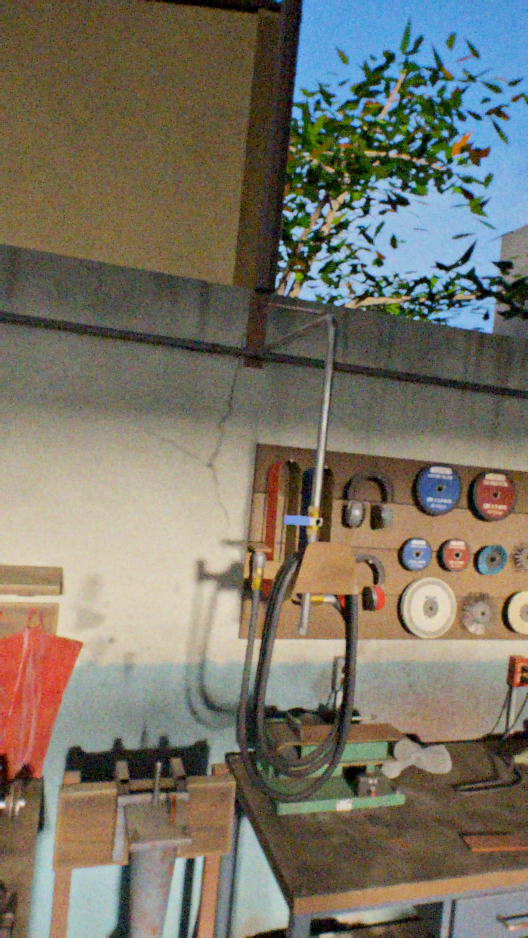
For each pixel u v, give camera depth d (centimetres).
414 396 206.3
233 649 191.4
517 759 196.8
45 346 171.4
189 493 185.2
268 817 158.3
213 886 161.3
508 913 149.8
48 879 178.0
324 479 190.2
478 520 213.3
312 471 183.7
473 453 214.1
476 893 147.0
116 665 181.0
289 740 160.8
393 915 212.7
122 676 181.7
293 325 192.6
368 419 201.6
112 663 180.7
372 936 203.4
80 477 175.7
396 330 203.2
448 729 216.0
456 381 206.3
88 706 179.2
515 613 214.1
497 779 190.1
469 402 212.7
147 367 179.9
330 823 158.4
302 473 193.3
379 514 194.3
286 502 192.1
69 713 177.7
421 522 206.7
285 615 193.7
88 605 177.9
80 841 146.2
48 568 170.6
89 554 177.4
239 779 175.5
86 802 146.3
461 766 196.4
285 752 160.3
